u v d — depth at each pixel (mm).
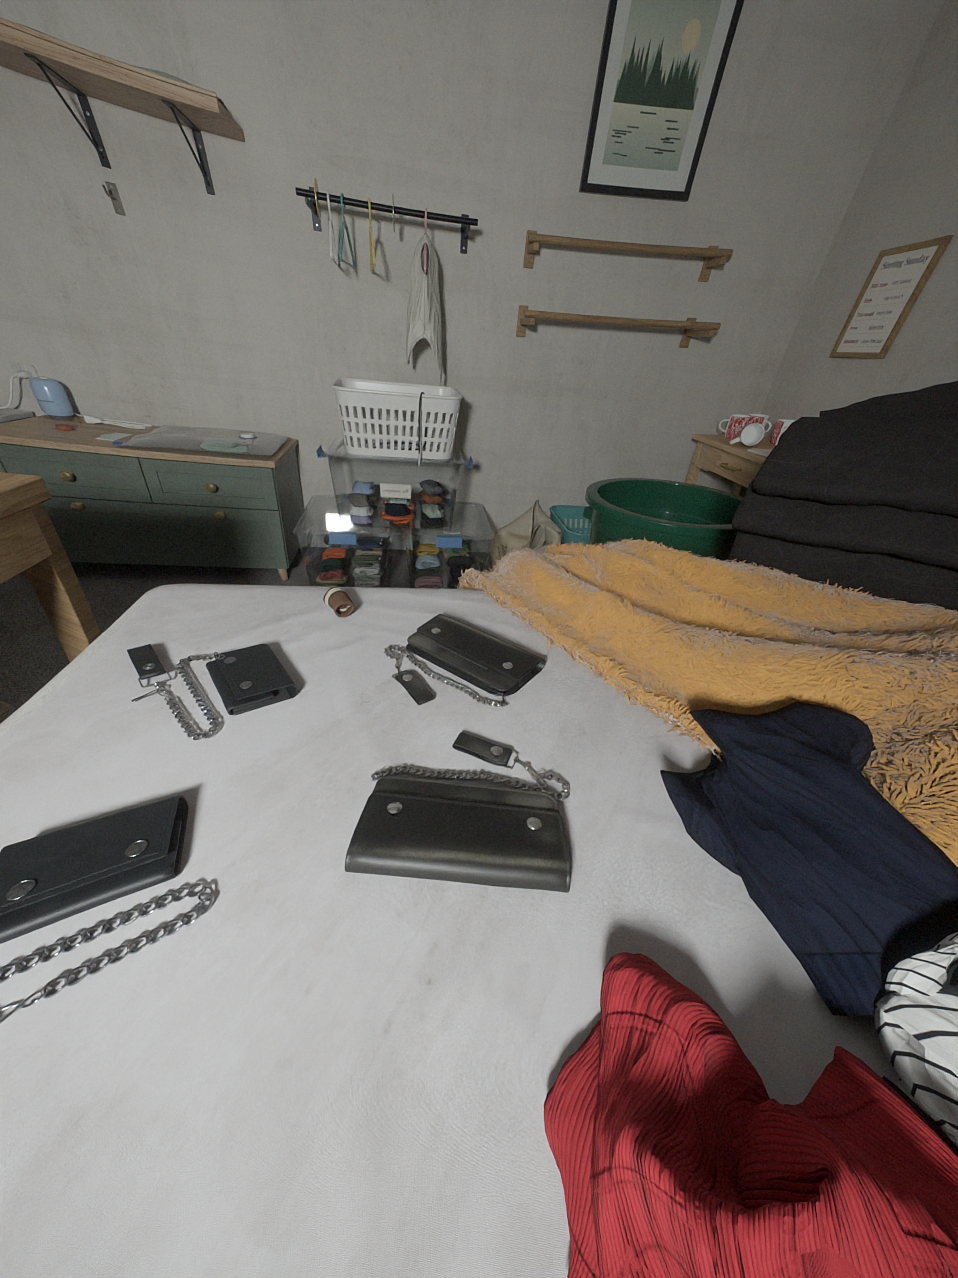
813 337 2168
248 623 770
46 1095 326
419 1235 288
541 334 2133
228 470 1839
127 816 451
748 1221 250
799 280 2174
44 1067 335
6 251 1853
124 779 508
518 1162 309
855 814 423
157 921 399
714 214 2017
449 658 703
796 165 1989
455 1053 343
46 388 1944
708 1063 325
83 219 1824
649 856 477
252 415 2159
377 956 385
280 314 1991
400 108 1764
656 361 2249
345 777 525
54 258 1866
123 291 1919
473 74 1751
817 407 2122
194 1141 309
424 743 578
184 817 471
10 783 500
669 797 495
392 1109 321
